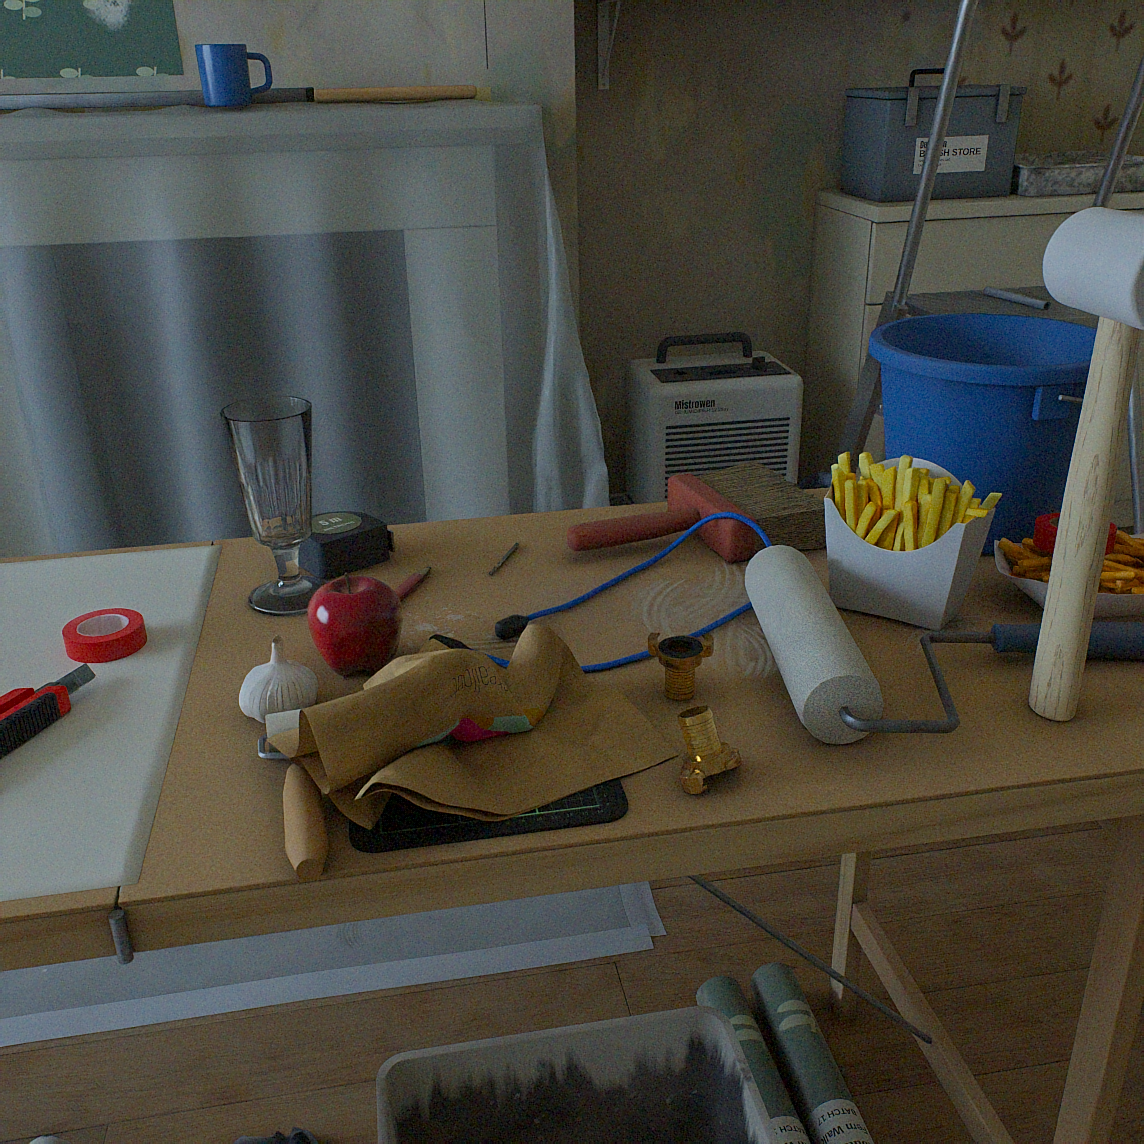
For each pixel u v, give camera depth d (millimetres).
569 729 827
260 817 746
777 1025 1468
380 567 1105
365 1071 1477
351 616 874
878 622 978
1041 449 1037
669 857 735
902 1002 1327
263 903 693
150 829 737
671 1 2452
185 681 910
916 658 920
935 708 850
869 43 2559
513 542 1154
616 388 2779
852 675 783
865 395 2118
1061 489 1079
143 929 685
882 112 2370
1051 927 1689
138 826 740
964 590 966
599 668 908
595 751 786
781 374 2410
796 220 2691
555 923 1712
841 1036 1512
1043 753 794
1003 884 1778
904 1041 1502
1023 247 2456
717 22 2485
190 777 789
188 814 751
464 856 706
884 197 2421
